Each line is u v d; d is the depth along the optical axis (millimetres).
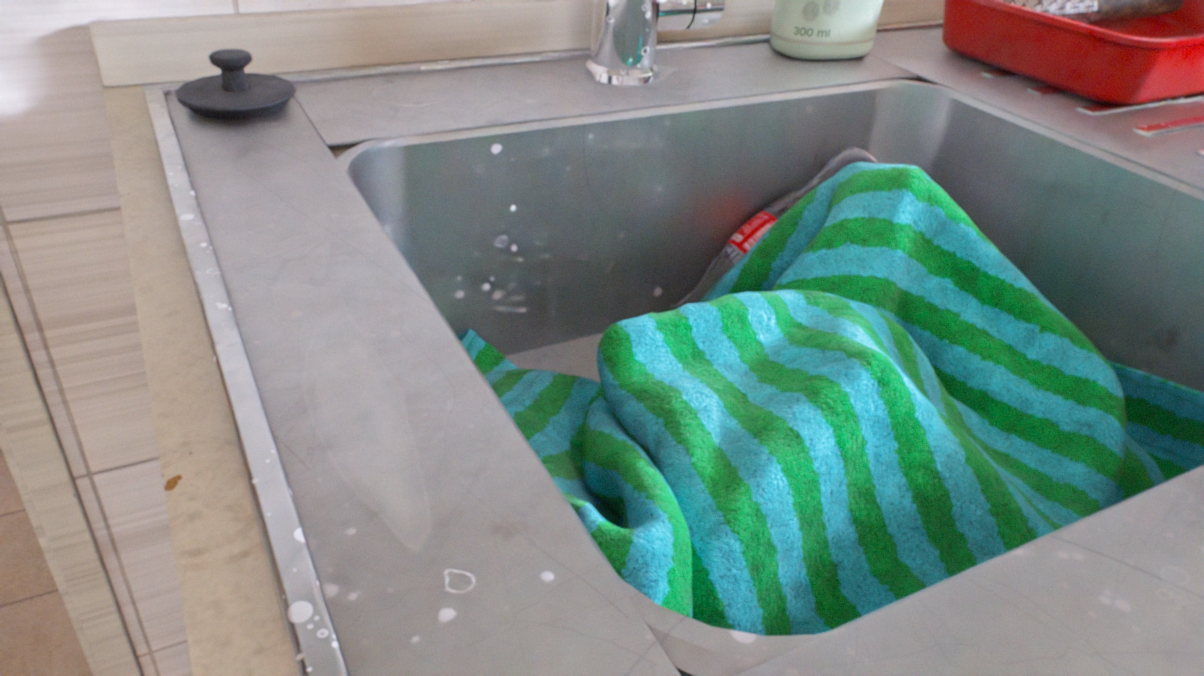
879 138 622
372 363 289
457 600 210
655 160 544
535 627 204
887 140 624
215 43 519
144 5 506
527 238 530
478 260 522
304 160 426
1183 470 495
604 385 411
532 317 562
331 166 422
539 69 574
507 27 596
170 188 384
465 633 202
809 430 370
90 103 519
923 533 378
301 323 306
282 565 210
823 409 378
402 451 253
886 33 712
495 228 516
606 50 551
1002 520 382
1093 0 683
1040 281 561
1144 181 489
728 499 351
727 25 676
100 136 530
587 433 411
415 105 502
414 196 481
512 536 228
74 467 630
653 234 574
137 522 677
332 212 381
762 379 413
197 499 237
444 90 527
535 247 536
